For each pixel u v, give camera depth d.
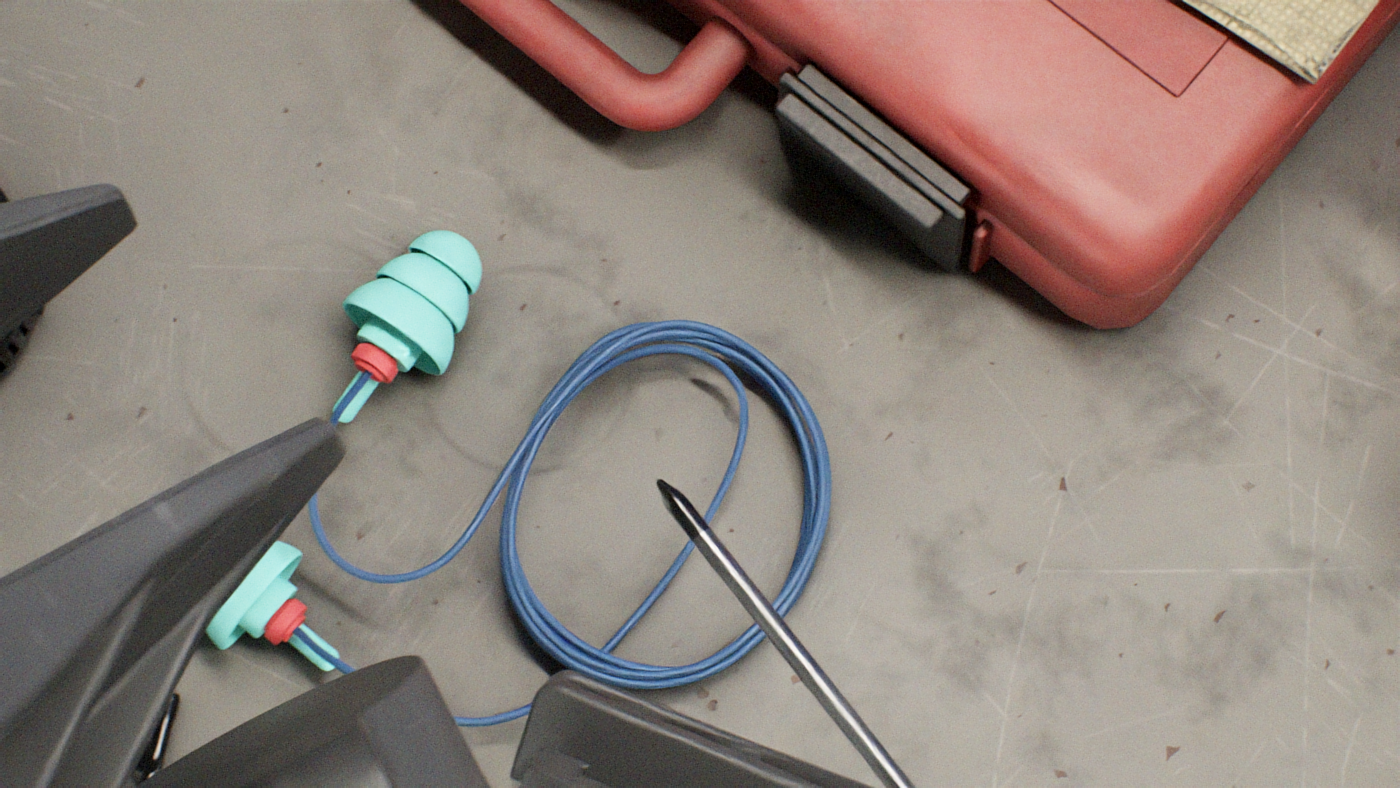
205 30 0.839
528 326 0.814
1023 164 0.758
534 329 0.813
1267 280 0.811
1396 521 0.793
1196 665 0.784
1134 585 0.790
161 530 0.372
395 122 0.830
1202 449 0.799
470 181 0.825
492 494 0.777
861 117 0.776
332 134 0.829
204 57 0.836
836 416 0.804
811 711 0.784
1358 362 0.804
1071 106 0.761
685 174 0.823
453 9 0.838
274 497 0.394
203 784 0.450
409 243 0.821
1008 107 0.762
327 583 0.797
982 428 0.802
